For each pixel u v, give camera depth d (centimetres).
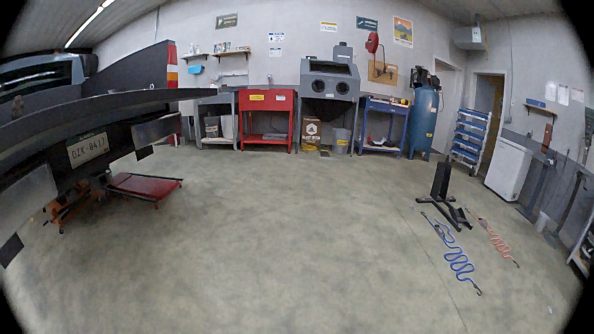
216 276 76.7
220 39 253.2
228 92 229.6
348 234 111.9
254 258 91.4
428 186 177.4
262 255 93.9
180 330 45.2
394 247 97.7
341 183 181.0
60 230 54.0
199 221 115.1
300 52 261.4
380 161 250.7
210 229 109.2
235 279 77.0
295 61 268.1
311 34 247.3
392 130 302.8
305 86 227.8
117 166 192.1
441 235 98.2
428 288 64.9
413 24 215.6
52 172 27.4
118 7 138.4
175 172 186.8
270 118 309.0
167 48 106.2
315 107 246.7
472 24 161.1
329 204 145.2
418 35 223.3
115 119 75.0
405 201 148.7
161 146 288.4
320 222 123.7
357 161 245.2
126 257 70.2
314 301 68.3
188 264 80.0
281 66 272.5
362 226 119.0
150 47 104.2
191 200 138.1
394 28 226.1
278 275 82.0
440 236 99.0
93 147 58.3
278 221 123.2
